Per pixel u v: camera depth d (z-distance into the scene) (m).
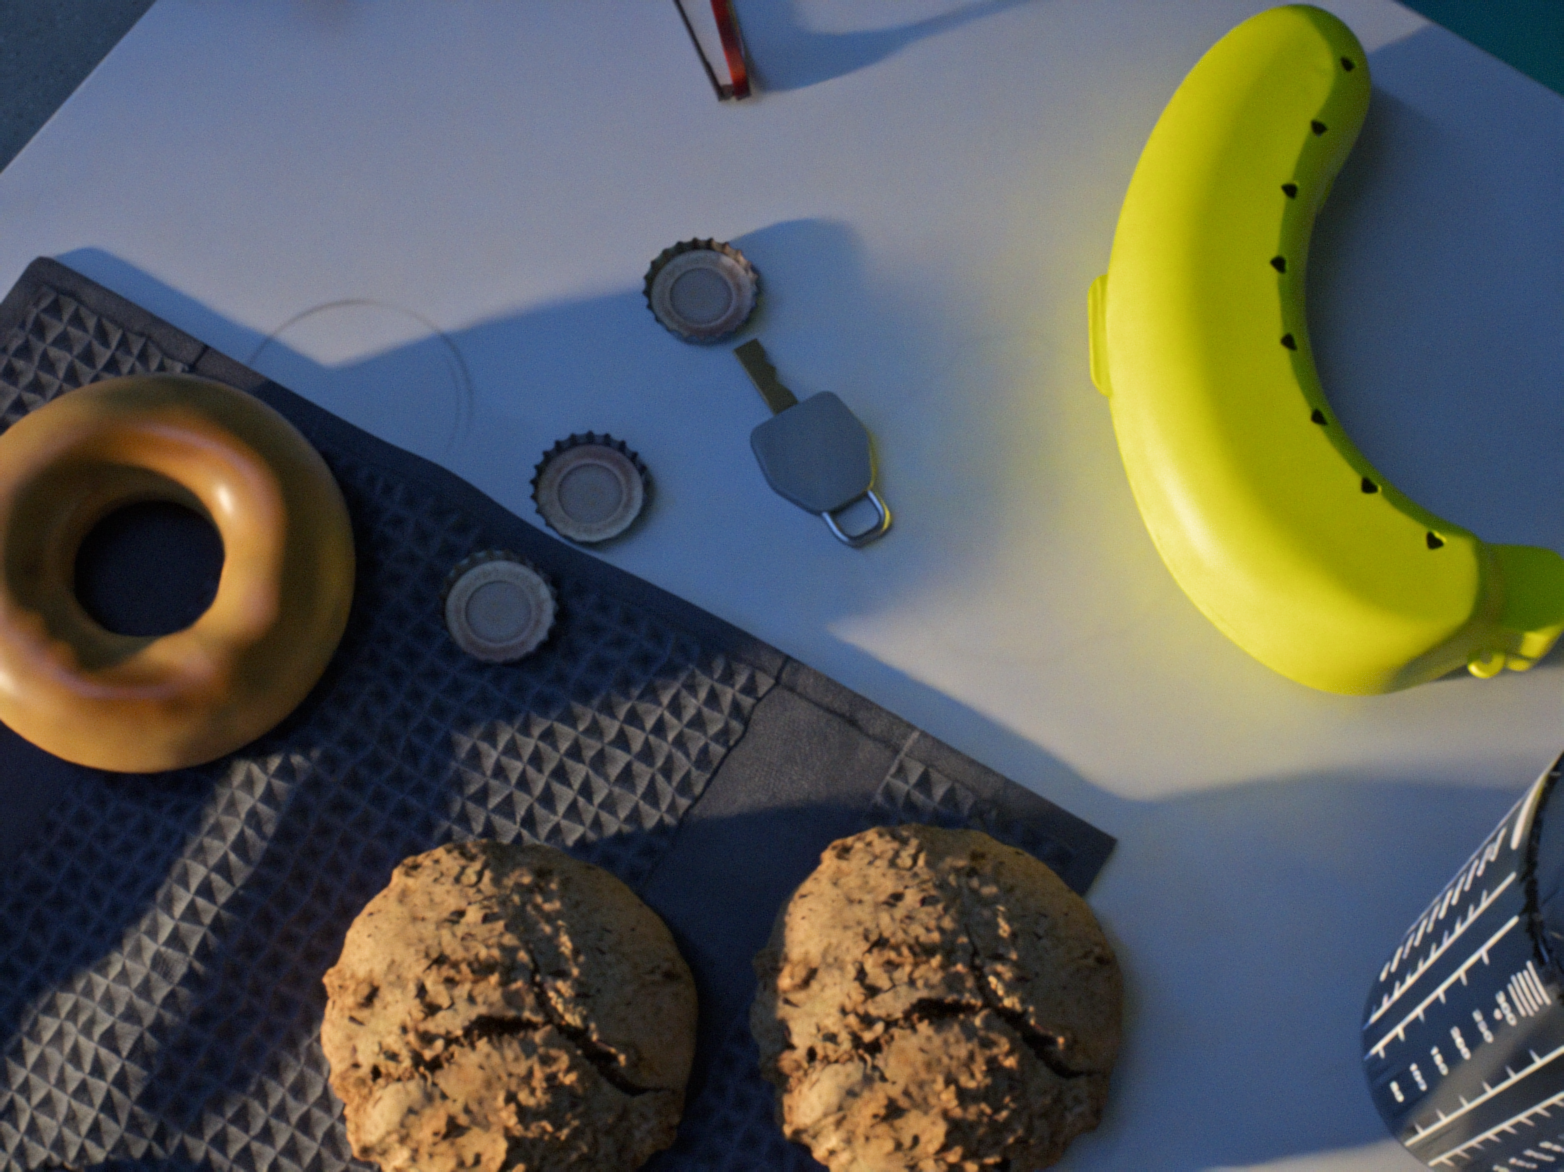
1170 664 0.670
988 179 0.730
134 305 0.709
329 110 0.739
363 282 0.716
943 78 0.744
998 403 0.701
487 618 0.670
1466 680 0.668
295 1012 0.627
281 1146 0.613
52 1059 0.618
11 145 1.572
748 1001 0.630
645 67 0.745
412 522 0.677
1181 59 0.747
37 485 0.649
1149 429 0.658
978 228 0.724
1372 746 0.661
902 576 0.680
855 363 0.706
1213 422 0.651
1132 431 0.664
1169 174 0.684
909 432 0.698
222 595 0.643
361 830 0.646
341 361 0.705
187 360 0.702
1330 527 0.639
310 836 0.641
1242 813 0.653
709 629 0.670
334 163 0.731
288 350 0.707
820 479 0.687
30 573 0.642
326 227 0.723
